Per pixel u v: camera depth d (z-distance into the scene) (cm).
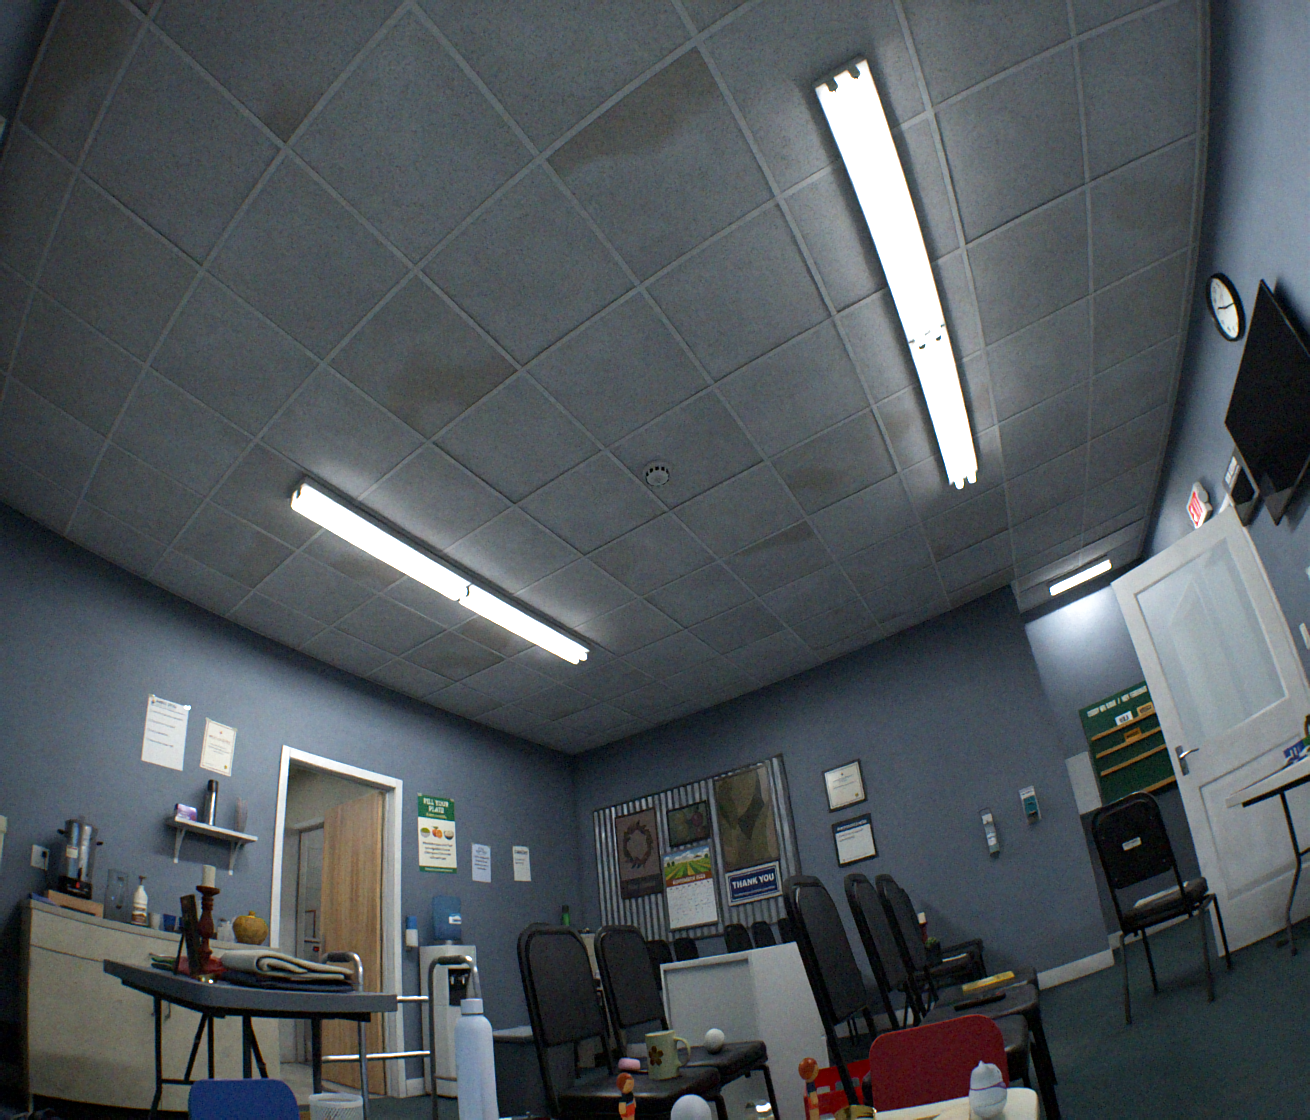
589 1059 482.9
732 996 245.2
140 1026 202.0
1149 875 224.5
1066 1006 294.9
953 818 452.3
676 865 563.3
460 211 200.0
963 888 428.9
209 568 332.7
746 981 239.8
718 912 524.8
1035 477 371.5
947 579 467.8
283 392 245.6
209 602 360.8
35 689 246.7
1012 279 247.3
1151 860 224.6
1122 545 469.4
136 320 198.7
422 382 255.9
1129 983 280.1
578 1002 192.5
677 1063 167.4
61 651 267.4
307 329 224.0
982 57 171.2
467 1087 91.7
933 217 222.2
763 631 490.5
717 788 569.5
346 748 435.0
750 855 529.6
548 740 631.4
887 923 200.1
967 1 156.4
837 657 554.1
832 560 418.9
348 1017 151.8
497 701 535.7
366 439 276.0
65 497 261.8
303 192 181.1
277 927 335.4
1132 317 267.6
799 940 144.1
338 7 139.5
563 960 198.0
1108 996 274.8
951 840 447.1
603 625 447.9
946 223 224.6
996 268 242.4
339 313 221.6
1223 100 163.0
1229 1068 118.7
